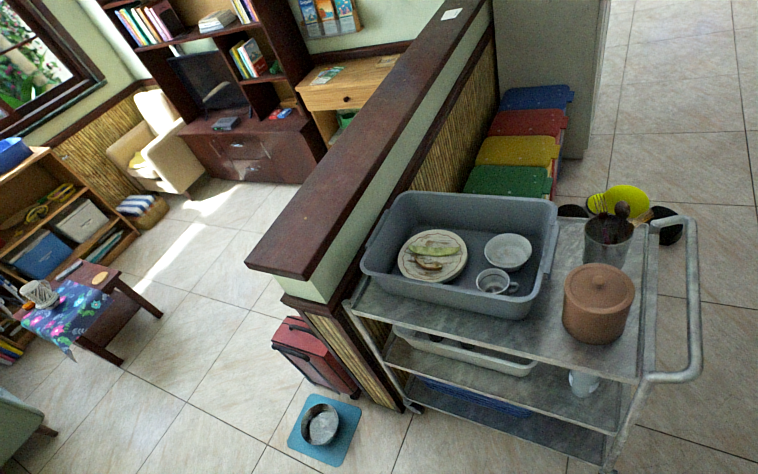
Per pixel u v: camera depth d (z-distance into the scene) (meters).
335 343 1.329
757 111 2.233
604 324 0.779
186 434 1.947
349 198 1.084
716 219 1.862
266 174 3.149
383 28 2.249
